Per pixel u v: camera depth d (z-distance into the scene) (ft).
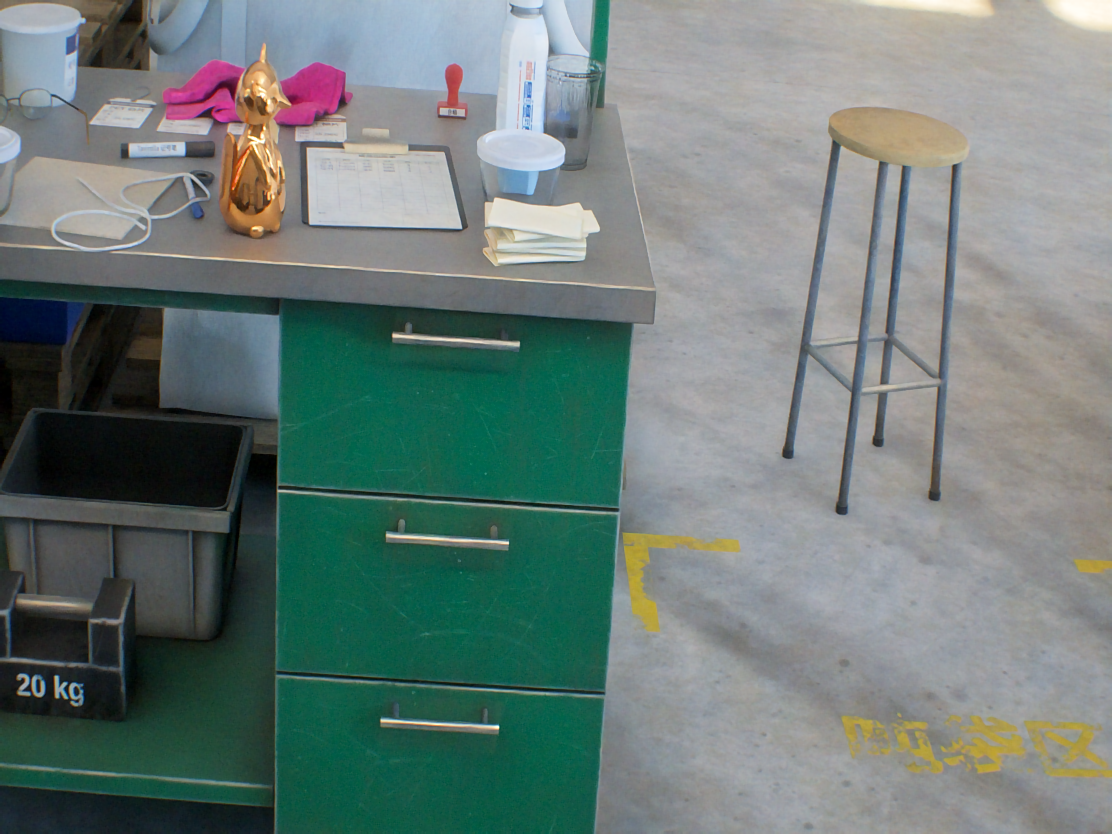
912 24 25.961
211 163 8.639
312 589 8.251
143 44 14.342
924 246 17.967
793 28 25.046
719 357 15.192
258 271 7.655
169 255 7.621
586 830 8.686
